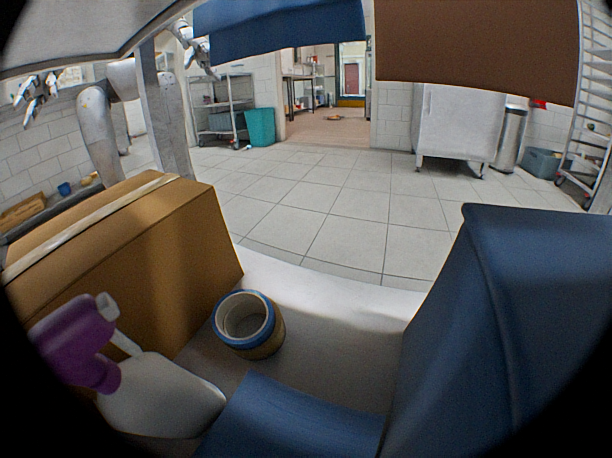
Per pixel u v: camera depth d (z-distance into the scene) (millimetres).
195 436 87
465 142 1135
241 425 112
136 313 156
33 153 650
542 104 1030
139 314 160
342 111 5041
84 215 193
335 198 1111
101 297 73
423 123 1206
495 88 214
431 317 158
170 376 95
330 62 5658
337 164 1589
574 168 1080
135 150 2565
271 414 131
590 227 80
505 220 122
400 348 223
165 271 207
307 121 3664
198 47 426
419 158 1342
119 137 2176
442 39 219
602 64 410
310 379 192
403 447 64
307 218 949
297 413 134
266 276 377
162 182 300
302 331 267
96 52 210
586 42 639
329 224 899
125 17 154
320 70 5869
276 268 398
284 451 87
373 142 1942
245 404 139
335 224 897
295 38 327
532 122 1234
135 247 170
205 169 1606
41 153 719
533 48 162
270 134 2189
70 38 124
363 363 210
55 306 68
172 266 219
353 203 1054
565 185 956
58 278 88
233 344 189
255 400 146
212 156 1944
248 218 955
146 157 2110
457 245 149
